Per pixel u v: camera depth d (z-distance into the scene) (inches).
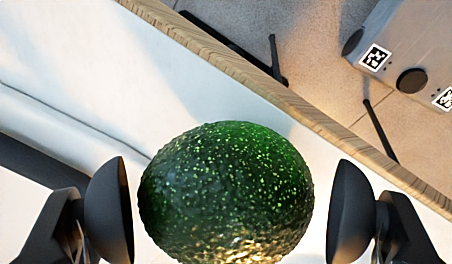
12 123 6.21
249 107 5.42
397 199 3.11
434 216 6.38
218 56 4.97
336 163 5.91
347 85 34.07
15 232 9.67
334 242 3.84
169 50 4.97
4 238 10.15
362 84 33.67
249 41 32.79
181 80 5.30
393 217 3.00
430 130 35.90
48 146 6.49
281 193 3.43
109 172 3.02
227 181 3.18
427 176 40.52
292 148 4.26
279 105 5.33
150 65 5.22
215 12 31.41
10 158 5.85
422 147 37.66
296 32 31.25
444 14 22.64
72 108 6.23
